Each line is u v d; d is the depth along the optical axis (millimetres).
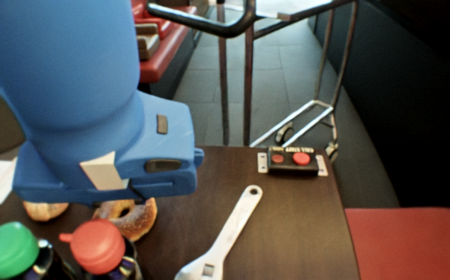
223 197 443
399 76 1283
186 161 224
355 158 1516
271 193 445
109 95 145
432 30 994
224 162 508
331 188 446
